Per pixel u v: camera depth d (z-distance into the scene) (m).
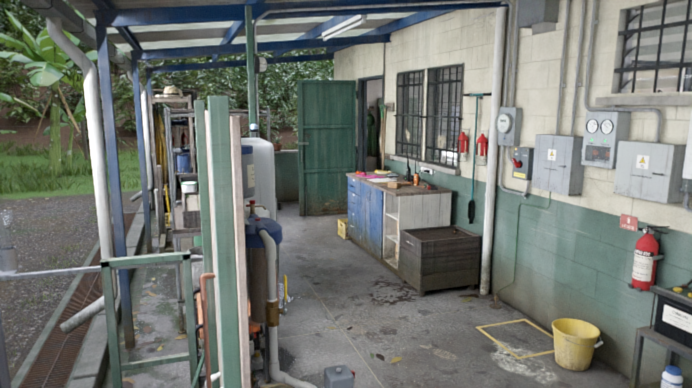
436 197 4.649
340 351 3.315
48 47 10.891
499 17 3.850
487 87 4.182
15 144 13.794
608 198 3.053
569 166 3.192
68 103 15.918
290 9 3.239
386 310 3.976
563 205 3.421
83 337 3.537
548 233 3.581
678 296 2.391
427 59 5.156
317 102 7.070
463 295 4.281
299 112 6.998
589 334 3.170
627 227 2.931
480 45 4.241
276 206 1.966
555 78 3.420
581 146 3.180
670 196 2.561
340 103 7.165
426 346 3.383
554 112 3.449
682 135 2.577
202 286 1.952
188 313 2.382
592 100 3.125
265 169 1.872
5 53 10.432
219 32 5.152
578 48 3.160
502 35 3.871
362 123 7.345
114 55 5.120
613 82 2.979
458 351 3.314
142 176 5.354
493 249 4.242
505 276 4.103
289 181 8.400
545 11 3.320
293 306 4.055
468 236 4.370
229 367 1.082
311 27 5.518
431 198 4.634
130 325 3.336
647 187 2.662
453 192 4.818
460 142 4.641
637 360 2.582
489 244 4.207
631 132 2.868
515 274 3.975
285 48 5.601
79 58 2.939
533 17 3.425
